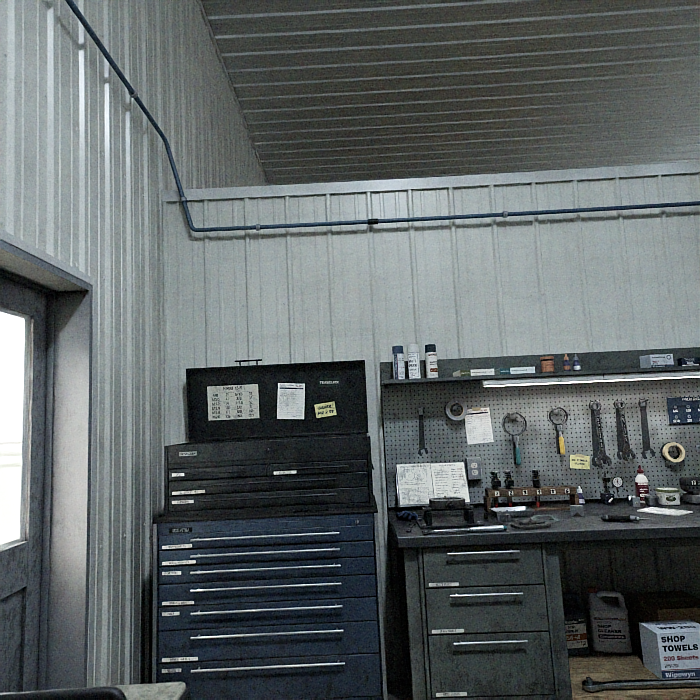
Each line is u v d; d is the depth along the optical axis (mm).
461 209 3531
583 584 3255
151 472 3196
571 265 3478
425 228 3516
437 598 2543
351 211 3540
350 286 3484
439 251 3500
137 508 2978
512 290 3461
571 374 3132
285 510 2841
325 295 3480
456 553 2530
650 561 3268
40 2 2275
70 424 2442
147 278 3246
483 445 3304
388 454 3306
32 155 2153
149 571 3060
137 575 2944
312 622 2663
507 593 2509
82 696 1031
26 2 2182
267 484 2853
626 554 3270
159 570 2702
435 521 2827
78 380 2464
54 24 2343
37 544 2343
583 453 3290
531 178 3525
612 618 2955
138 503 2994
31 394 2351
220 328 3462
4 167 1975
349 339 3445
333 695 2625
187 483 2860
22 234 2052
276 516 2721
